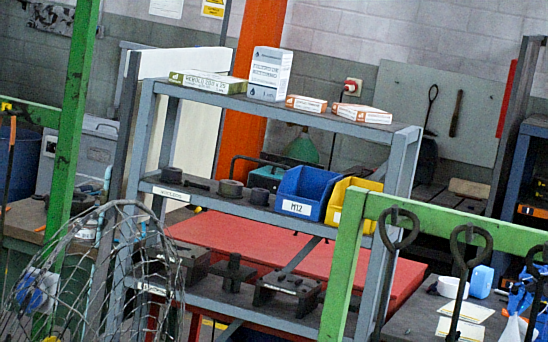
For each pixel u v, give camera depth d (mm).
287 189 3492
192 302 3525
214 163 4365
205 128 4204
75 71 2137
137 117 3603
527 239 1895
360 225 1995
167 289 2145
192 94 3440
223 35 5627
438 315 3610
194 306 3878
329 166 6248
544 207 5489
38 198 3968
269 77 3427
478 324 3587
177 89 3455
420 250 5756
